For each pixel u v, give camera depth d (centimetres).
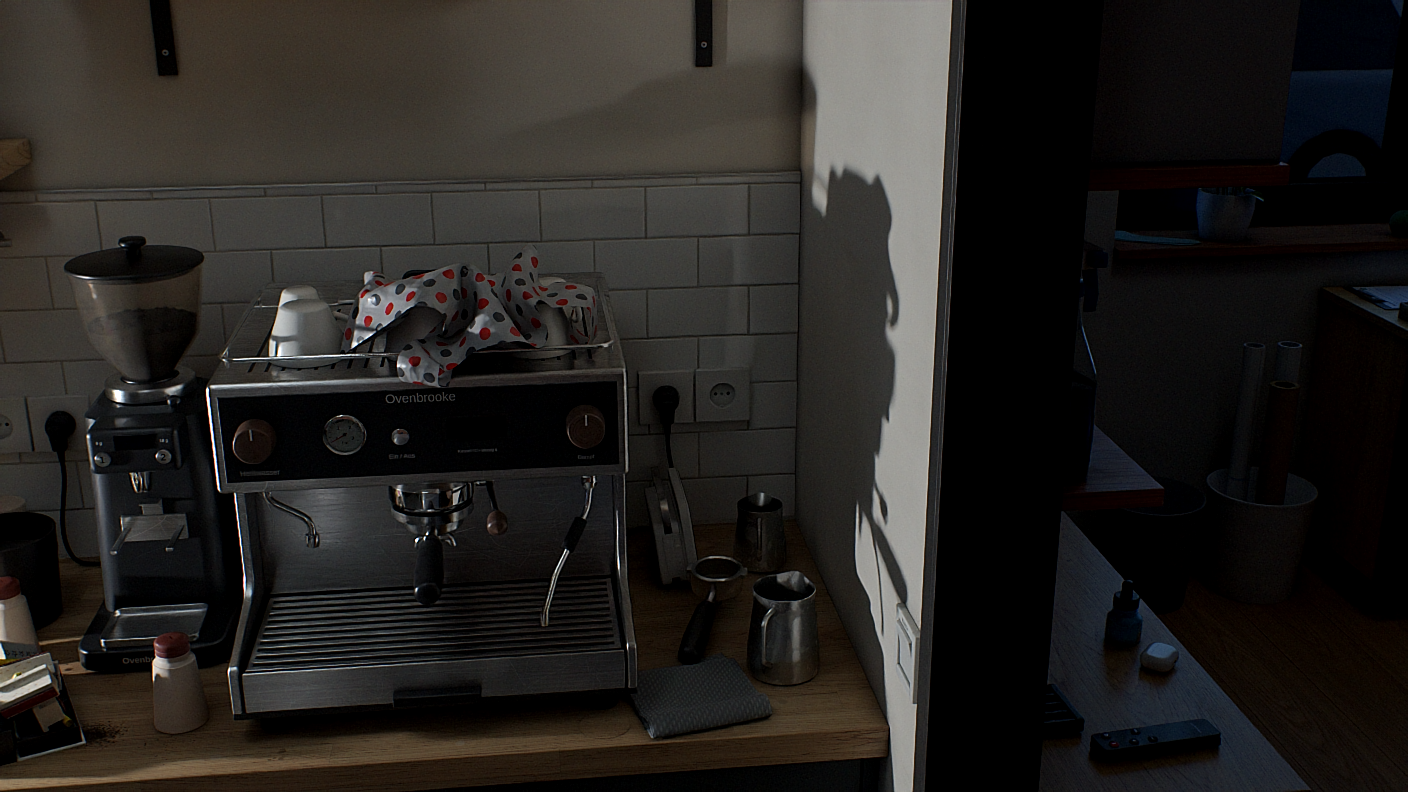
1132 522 388.3
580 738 172.3
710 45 206.9
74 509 217.2
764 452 227.6
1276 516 391.7
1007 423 142.5
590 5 203.8
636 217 213.2
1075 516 420.1
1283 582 401.3
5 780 164.8
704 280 217.5
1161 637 217.9
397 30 201.8
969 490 144.4
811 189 207.2
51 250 204.8
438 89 204.9
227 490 165.8
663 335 219.5
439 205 209.2
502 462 168.5
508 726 174.8
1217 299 403.7
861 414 182.0
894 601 169.4
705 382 221.5
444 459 167.5
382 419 165.1
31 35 196.4
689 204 213.6
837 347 194.4
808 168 208.7
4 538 203.7
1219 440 417.8
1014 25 130.1
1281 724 345.7
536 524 187.7
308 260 209.5
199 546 193.6
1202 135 155.5
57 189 203.1
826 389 202.8
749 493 229.5
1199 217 402.3
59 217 203.5
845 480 193.1
